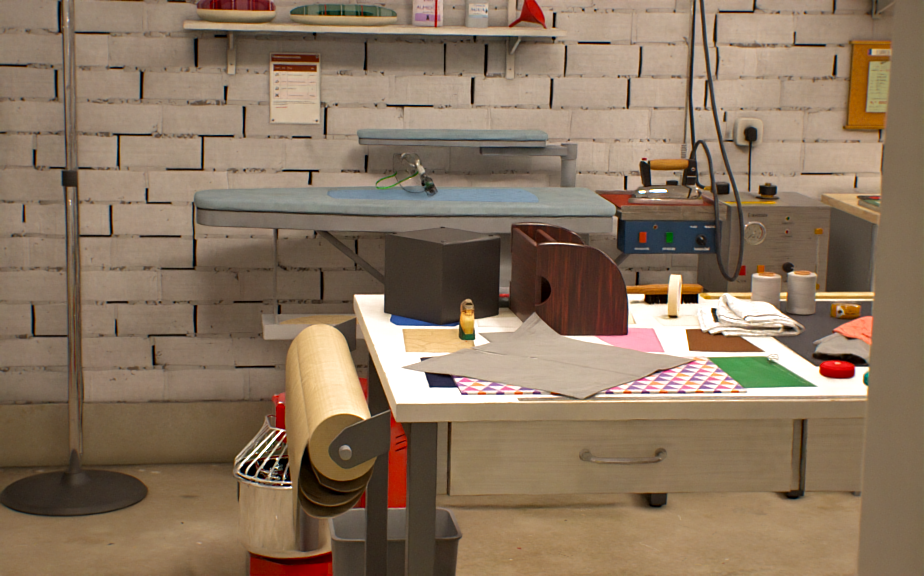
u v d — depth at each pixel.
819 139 5.799
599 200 5.225
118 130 5.507
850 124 5.786
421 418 2.844
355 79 5.572
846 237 5.591
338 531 4.133
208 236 5.603
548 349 3.240
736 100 5.739
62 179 5.175
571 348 3.251
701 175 5.770
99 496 5.253
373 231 5.065
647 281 5.811
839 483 3.014
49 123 5.477
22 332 5.583
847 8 5.733
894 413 0.865
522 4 5.599
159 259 5.596
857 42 5.735
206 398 5.695
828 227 5.330
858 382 3.056
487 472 2.932
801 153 5.799
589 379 2.997
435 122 5.628
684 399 2.900
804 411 2.924
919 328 0.834
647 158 5.737
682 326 3.499
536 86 5.648
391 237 3.521
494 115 5.647
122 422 5.662
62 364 5.621
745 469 2.989
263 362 5.699
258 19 5.331
